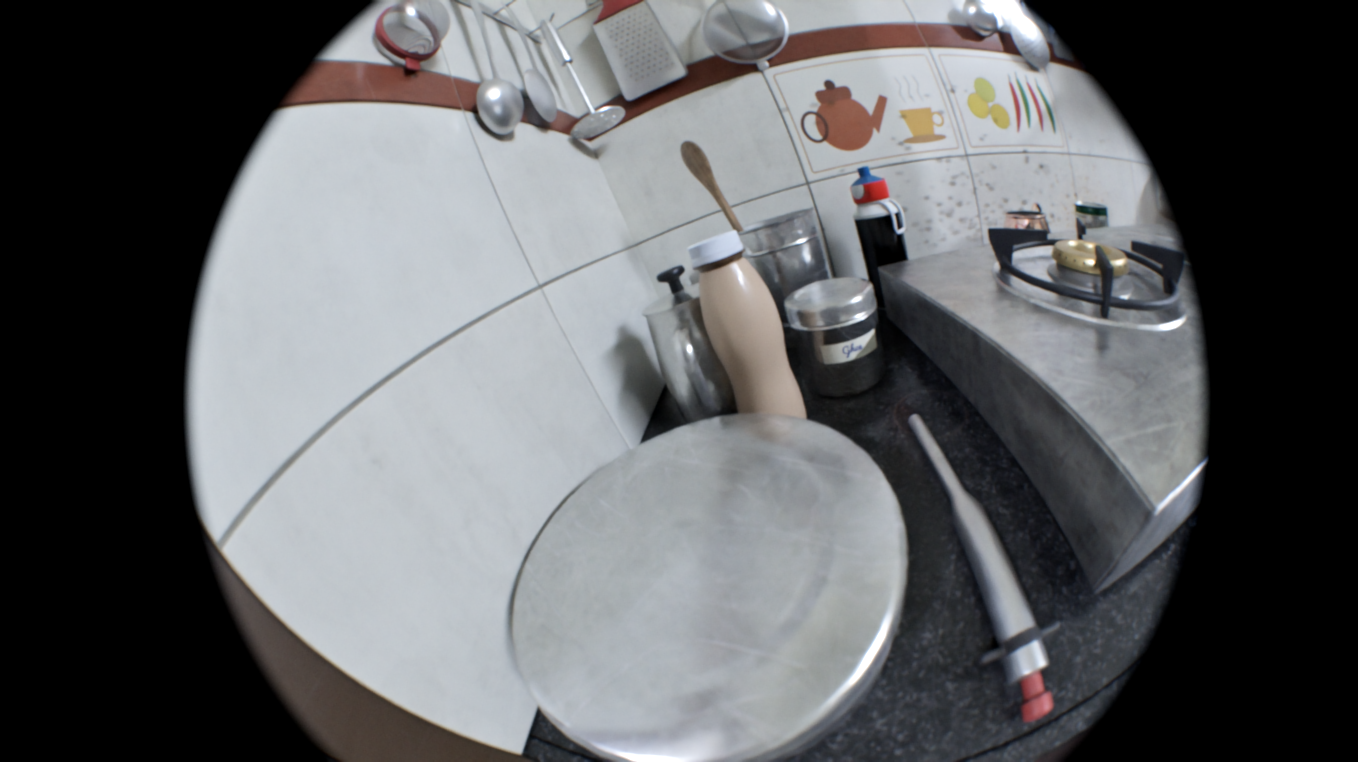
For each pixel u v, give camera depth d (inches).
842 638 3.31
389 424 5.00
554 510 9.08
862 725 3.75
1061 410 3.89
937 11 7.70
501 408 8.18
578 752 4.59
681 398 13.60
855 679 2.83
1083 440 3.29
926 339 10.47
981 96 10.58
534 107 11.46
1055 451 4.19
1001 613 3.67
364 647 2.91
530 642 4.68
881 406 10.91
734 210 18.54
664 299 12.65
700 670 3.63
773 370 10.39
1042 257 8.19
